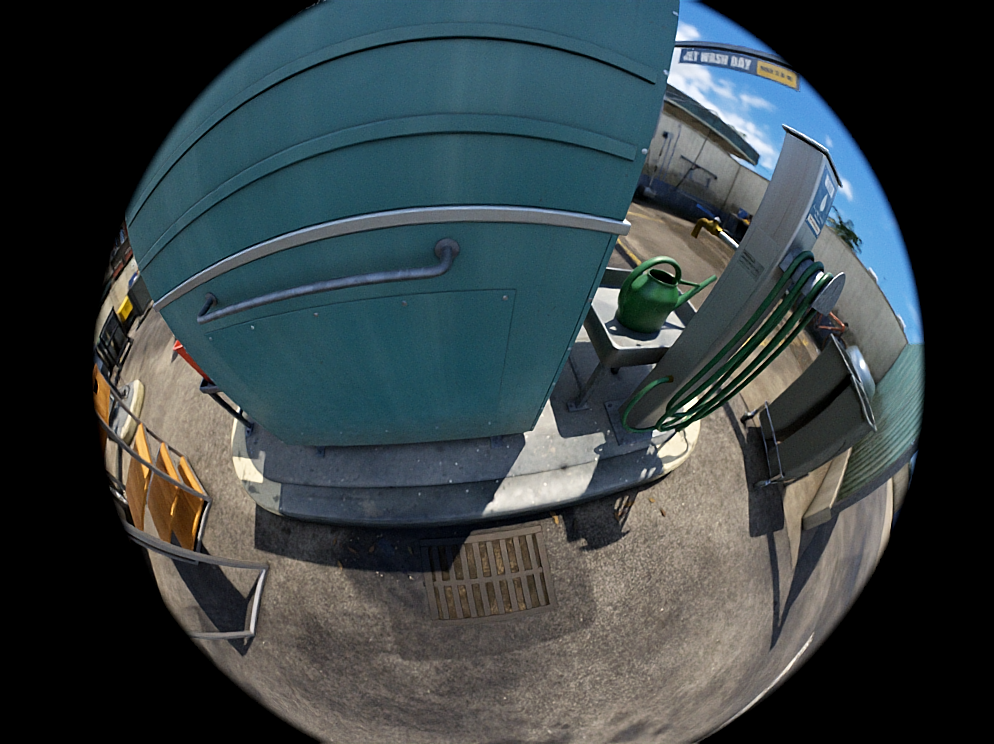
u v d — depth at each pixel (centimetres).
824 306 23.5
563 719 29.7
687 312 96.4
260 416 52.3
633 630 59.6
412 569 71.7
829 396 60.5
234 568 43.4
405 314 37.7
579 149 21.6
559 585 73.7
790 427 89.9
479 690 41.8
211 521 50.8
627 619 63.3
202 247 15.1
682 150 330.0
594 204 27.9
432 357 47.2
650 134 19.1
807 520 72.2
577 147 21.4
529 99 16.3
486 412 69.2
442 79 13.0
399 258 30.0
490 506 77.3
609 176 24.6
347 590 60.3
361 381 48.8
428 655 50.3
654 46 7.7
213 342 28.2
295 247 23.6
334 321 35.1
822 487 86.1
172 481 31.9
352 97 11.7
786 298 29.9
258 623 30.9
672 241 297.0
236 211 15.2
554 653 55.1
